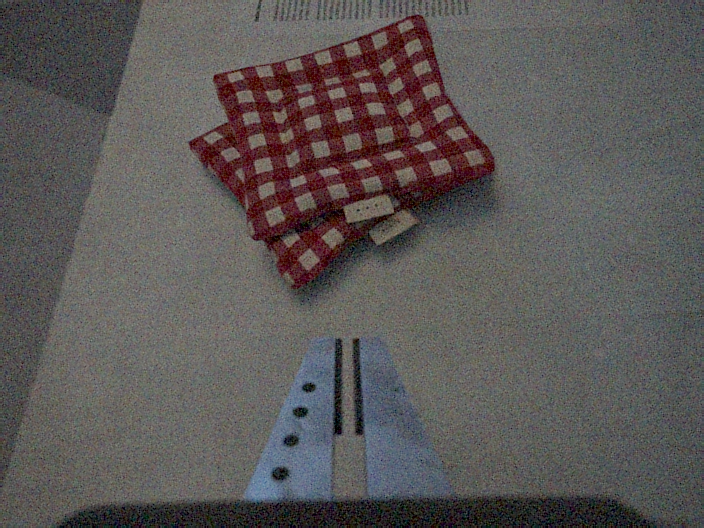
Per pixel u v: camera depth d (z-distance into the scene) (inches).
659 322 10.52
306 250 10.81
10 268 12.30
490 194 12.15
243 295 11.51
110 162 13.47
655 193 11.82
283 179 11.33
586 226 11.59
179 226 12.45
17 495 10.05
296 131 11.77
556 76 13.55
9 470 10.26
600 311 10.72
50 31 15.88
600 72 13.49
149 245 12.28
